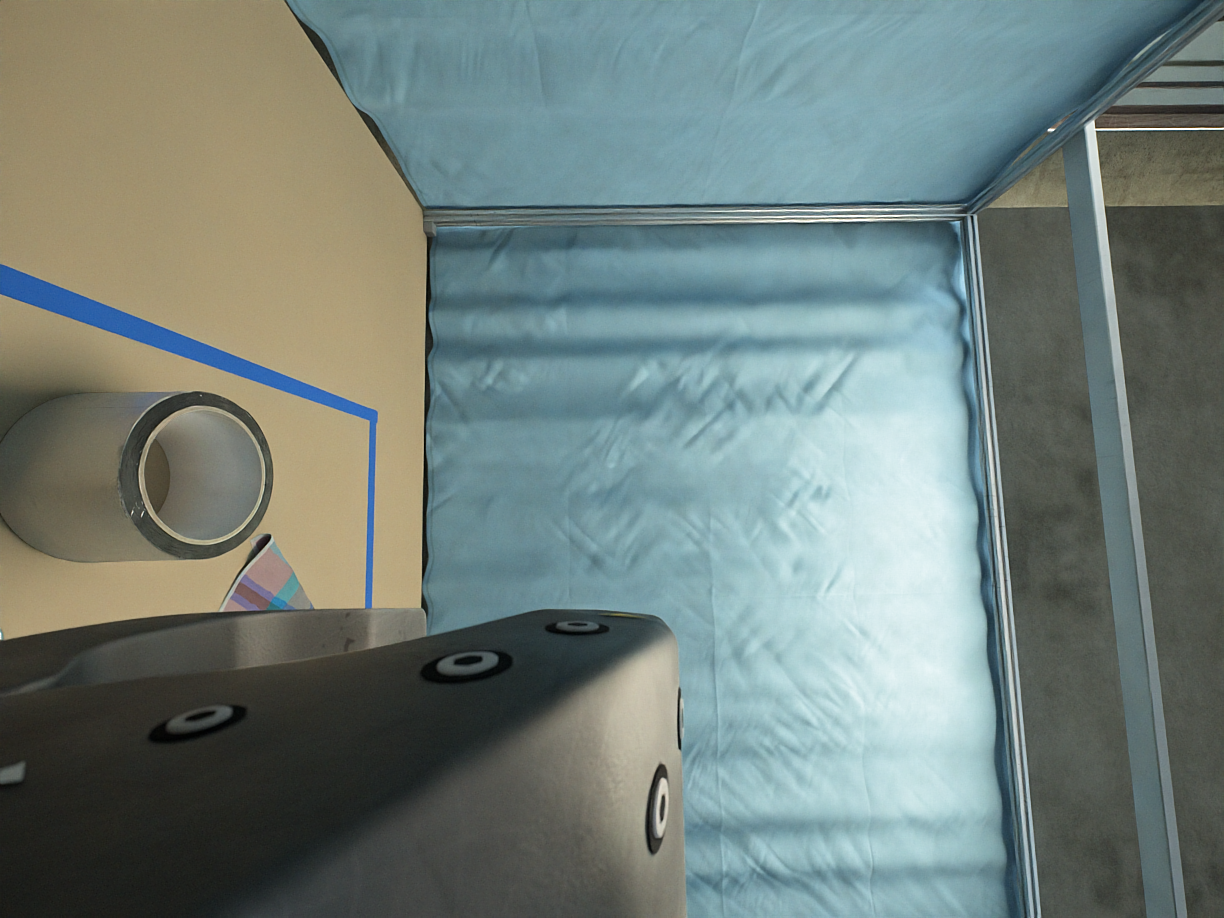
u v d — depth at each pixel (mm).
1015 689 786
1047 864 819
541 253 871
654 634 60
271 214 465
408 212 779
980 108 663
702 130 703
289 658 78
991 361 902
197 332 380
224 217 408
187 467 353
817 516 833
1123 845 824
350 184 607
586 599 824
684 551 845
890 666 823
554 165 760
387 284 701
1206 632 861
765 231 881
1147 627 600
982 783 809
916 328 879
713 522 831
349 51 566
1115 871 820
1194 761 839
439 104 623
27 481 252
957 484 856
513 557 837
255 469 355
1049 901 813
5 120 262
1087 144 657
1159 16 537
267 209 460
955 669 822
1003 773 813
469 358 850
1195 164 975
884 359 867
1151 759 593
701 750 808
